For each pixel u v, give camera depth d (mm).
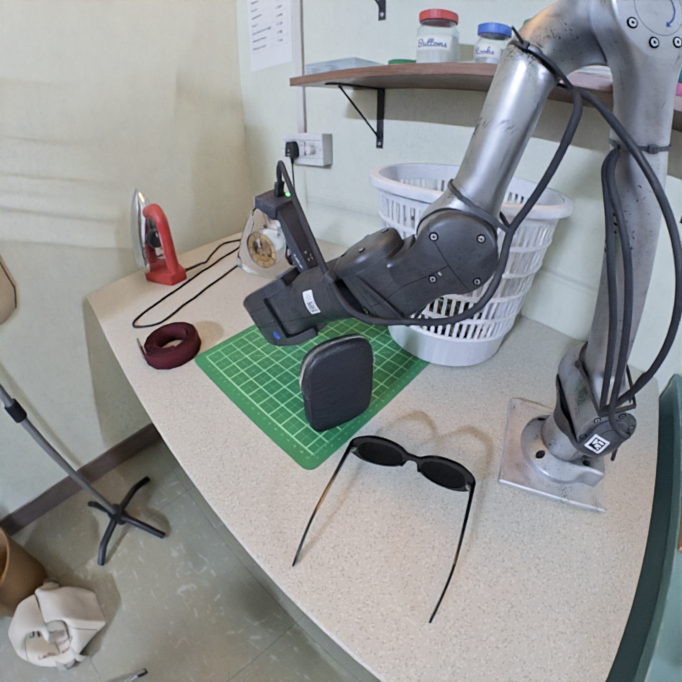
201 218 1022
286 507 329
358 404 404
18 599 540
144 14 556
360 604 247
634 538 257
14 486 784
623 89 133
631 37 101
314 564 279
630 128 145
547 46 138
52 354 799
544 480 329
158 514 979
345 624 232
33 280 683
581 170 433
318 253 285
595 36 128
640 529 263
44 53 440
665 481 314
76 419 930
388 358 522
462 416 427
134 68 629
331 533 306
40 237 657
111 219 796
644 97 124
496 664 190
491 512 314
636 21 93
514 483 331
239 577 835
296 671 622
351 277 269
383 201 423
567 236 505
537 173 490
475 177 204
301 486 350
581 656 176
